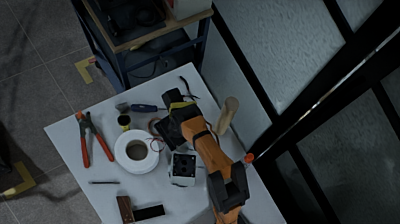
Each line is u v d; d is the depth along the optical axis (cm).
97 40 129.8
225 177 71.0
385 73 70.1
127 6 99.4
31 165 161.2
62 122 99.9
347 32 73.1
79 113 96.8
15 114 160.6
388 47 66.0
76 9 127.7
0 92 159.5
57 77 166.7
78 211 165.6
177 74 110.1
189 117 73.4
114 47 97.8
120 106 101.7
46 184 162.4
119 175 103.3
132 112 105.5
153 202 105.6
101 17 97.2
